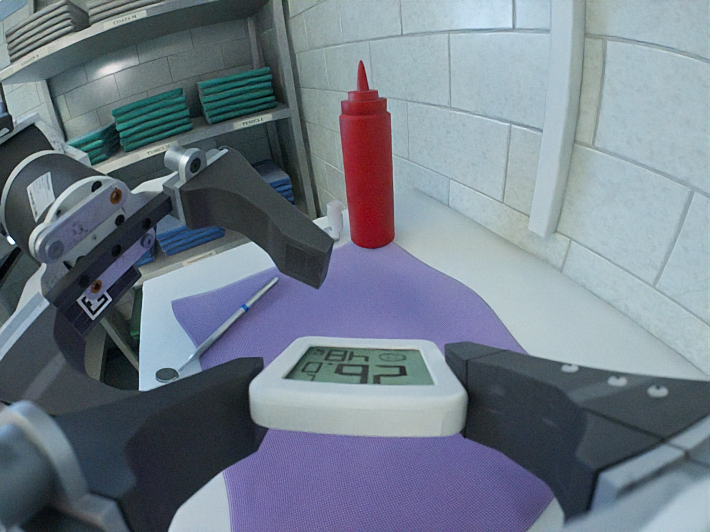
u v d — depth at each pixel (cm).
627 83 19.1
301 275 14.5
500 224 39.3
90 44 57.5
